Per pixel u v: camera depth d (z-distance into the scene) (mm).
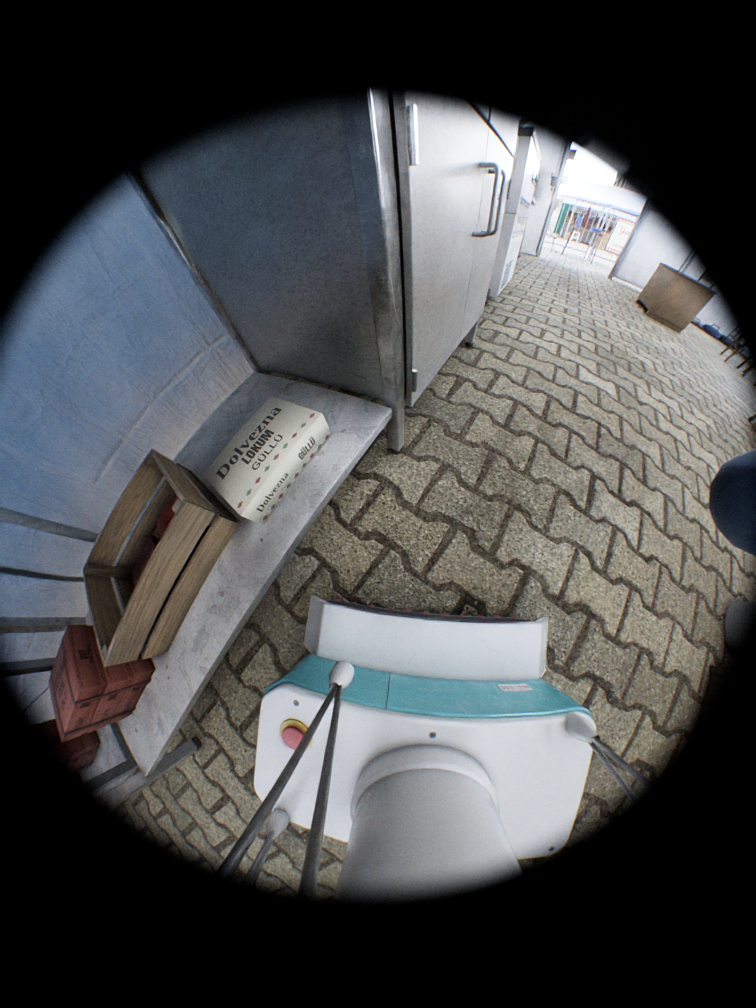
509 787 101
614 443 462
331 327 307
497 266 660
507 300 947
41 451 255
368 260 167
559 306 886
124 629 187
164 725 209
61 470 321
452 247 208
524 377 634
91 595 221
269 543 334
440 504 499
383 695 202
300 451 345
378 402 673
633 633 265
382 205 107
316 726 105
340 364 388
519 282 1118
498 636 259
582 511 418
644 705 181
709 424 370
